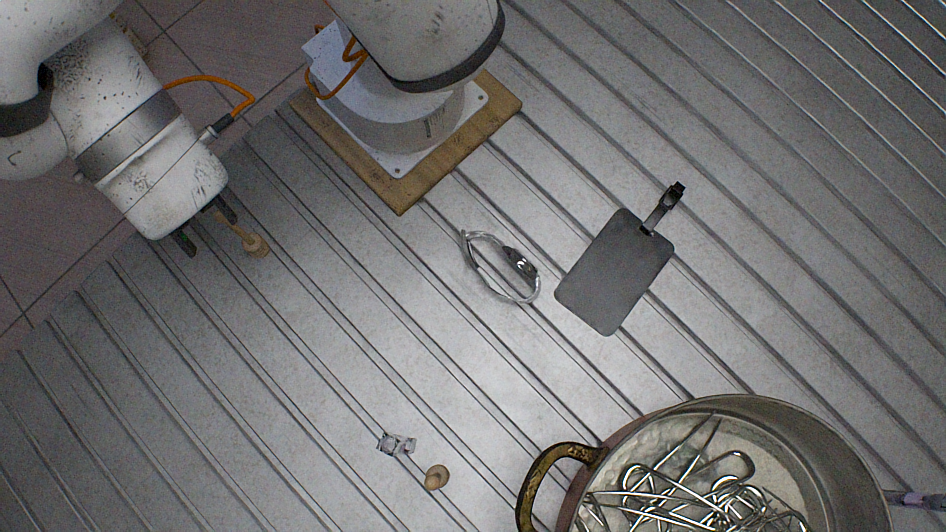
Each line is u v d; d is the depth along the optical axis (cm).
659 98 70.5
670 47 73.4
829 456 56.4
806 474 60.7
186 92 154.1
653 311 64.9
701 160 68.8
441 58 38.5
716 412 62.3
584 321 64.5
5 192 148.5
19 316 141.1
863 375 63.1
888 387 62.8
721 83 71.1
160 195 42.8
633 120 69.9
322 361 64.0
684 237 66.7
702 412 62.3
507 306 65.2
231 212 47.0
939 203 67.5
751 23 73.3
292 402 63.1
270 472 61.4
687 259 66.2
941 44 72.6
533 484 52.2
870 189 67.9
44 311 141.3
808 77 72.3
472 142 68.1
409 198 66.7
